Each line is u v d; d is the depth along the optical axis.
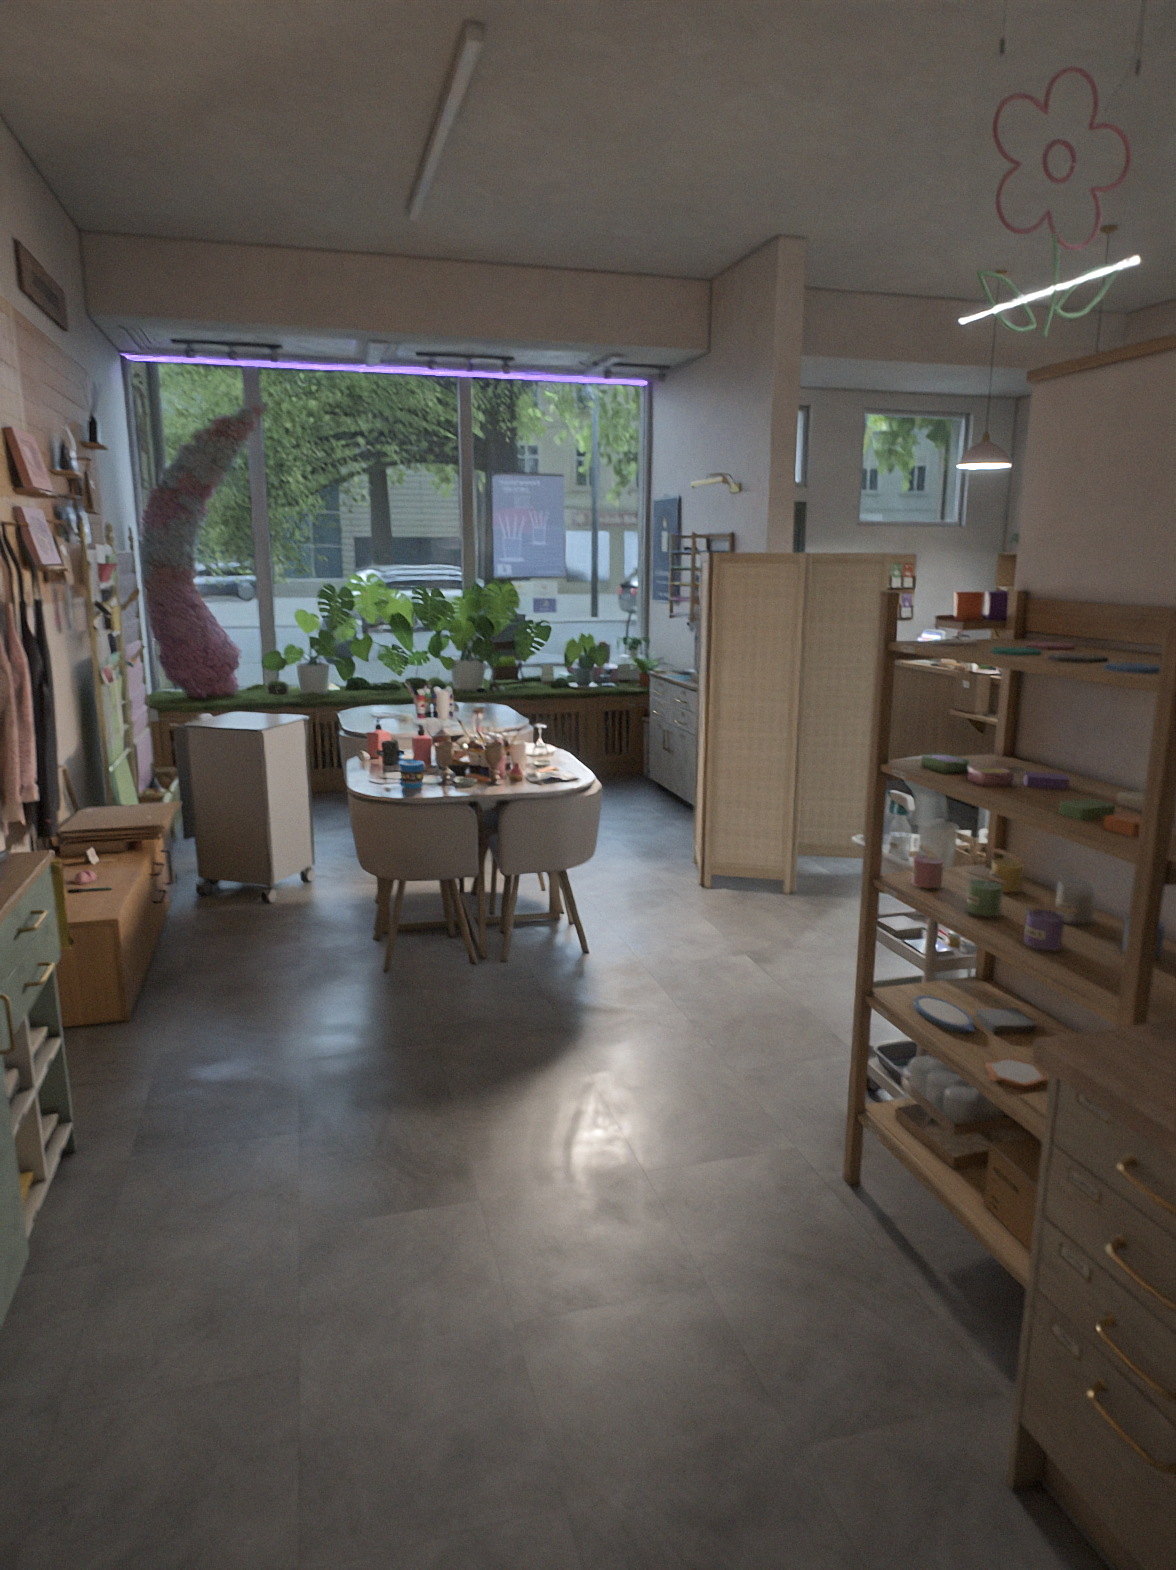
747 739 5.061
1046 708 2.501
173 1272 2.438
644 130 4.562
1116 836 1.869
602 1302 2.343
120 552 5.951
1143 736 2.215
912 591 9.310
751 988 4.047
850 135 4.612
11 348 4.237
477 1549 1.760
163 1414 2.035
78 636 5.358
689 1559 1.743
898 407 8.913
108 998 3.705
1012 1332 2.255
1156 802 1.691
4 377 4.108
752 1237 2.568
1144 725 2.210
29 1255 2.497
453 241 6.179
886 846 3.123
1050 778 2.249
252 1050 3.532
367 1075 3.364
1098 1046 1.662
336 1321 2.283
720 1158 2.904
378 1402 2.065
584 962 4.302
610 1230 2.593
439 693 5.842
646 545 8.564
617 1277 2.424
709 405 7.175
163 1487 1.876
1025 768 2.468
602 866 5.632
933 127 4.524
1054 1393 1.746
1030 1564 1.736
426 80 4.086
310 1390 2.095
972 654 2.154
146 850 4.496
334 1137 3.005
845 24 3.649
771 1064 3.442
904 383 8.455
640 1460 1.934
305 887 5.266
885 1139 2.608
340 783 7.401
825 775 5.481
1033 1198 2.166
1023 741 2.588
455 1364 2.163
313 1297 2.357
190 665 7.163
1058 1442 1.743
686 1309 2.322
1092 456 2.311
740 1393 2.089
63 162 4.947
